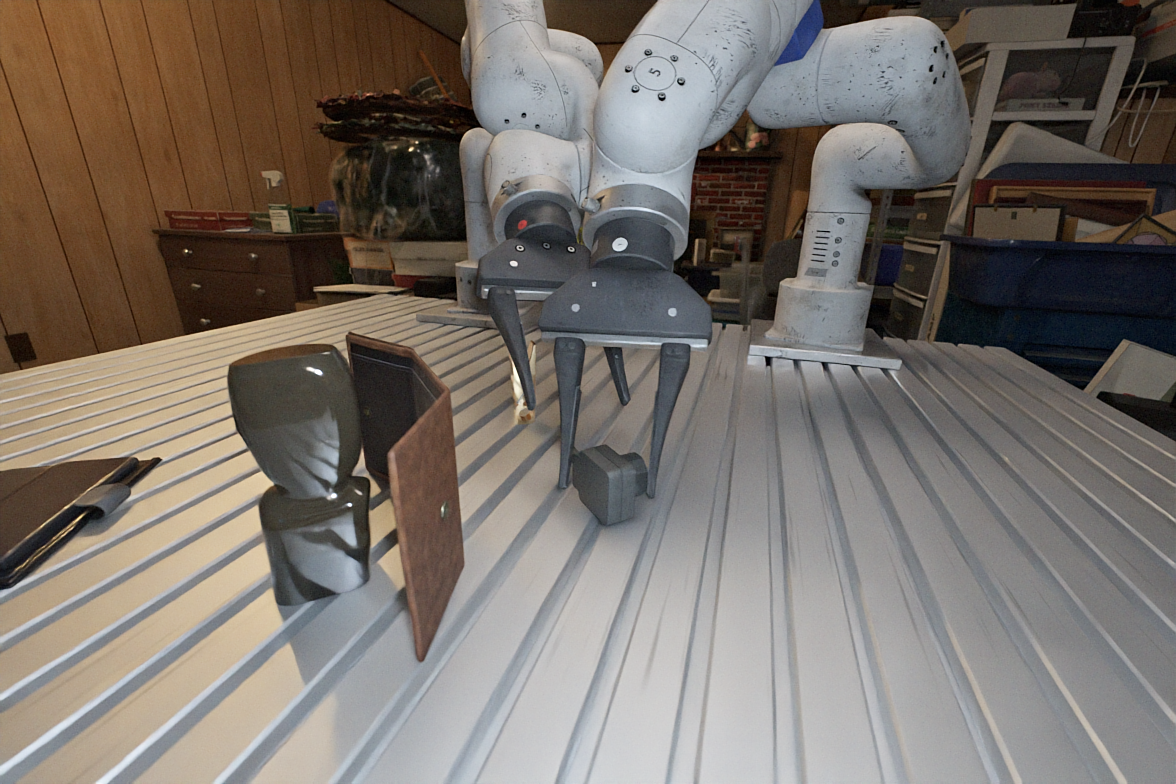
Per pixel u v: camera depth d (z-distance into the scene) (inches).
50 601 9.17
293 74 120.97
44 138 79.53
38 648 8.22
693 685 8.46
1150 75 68.73
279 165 120.06
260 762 7.01
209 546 10.75
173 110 96.79
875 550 11.30
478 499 12.78
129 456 14.65
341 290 72.03
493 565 10.45
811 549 11.27
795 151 176.39
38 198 79.63
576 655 8.41
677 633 8.91
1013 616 9.64
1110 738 7.32
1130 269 51.75
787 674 8.72
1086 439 17.52
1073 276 53.27
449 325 31.17
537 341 28.49
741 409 19.23
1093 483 14.54
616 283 13.36
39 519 10.74
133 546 10.68
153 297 97.04
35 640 8.36
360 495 9.29
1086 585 10.42
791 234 135.93
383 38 148.46
